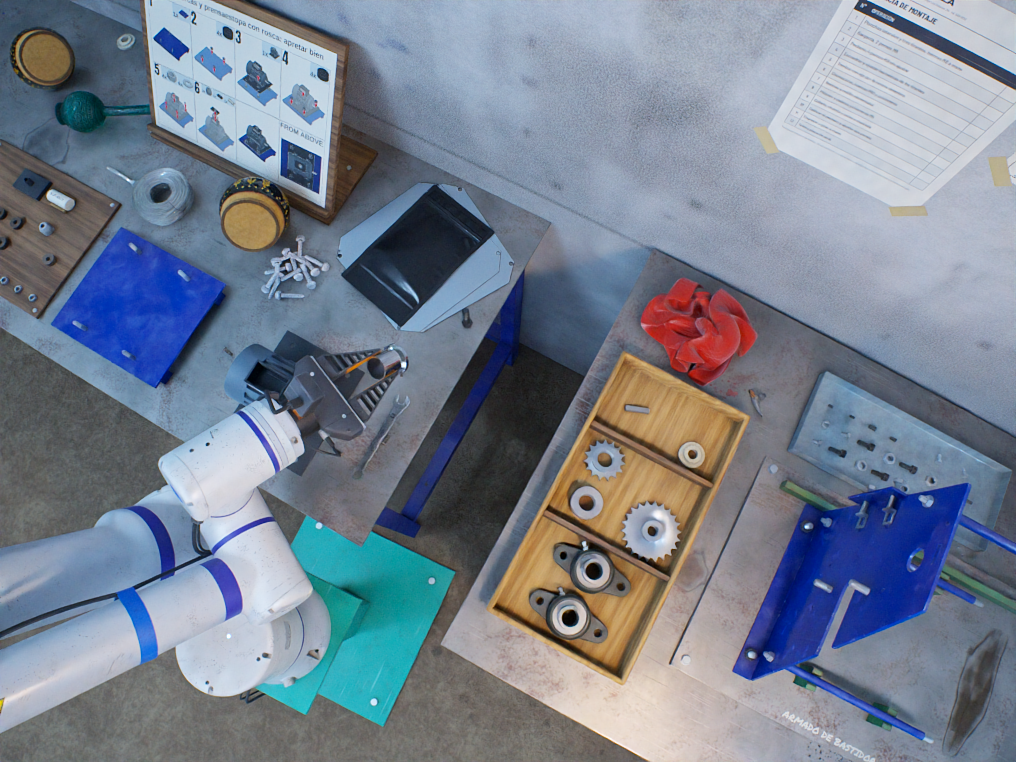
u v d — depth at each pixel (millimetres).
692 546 1052
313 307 1254
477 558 1900
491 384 1833
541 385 2029
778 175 874
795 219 934
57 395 2010
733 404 1110
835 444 1092
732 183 936
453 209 1298
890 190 792
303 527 1906
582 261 1383
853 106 714
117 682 1803
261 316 1249
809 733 974
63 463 1957
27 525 1909
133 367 1196
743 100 791
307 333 1241
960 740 968
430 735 1780
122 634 777
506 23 875
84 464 1957
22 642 727
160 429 1986
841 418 1104
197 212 1304
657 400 1103
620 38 801
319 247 1285
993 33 557
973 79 607
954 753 964
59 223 1288
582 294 1526
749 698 987
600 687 998
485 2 858
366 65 1127
